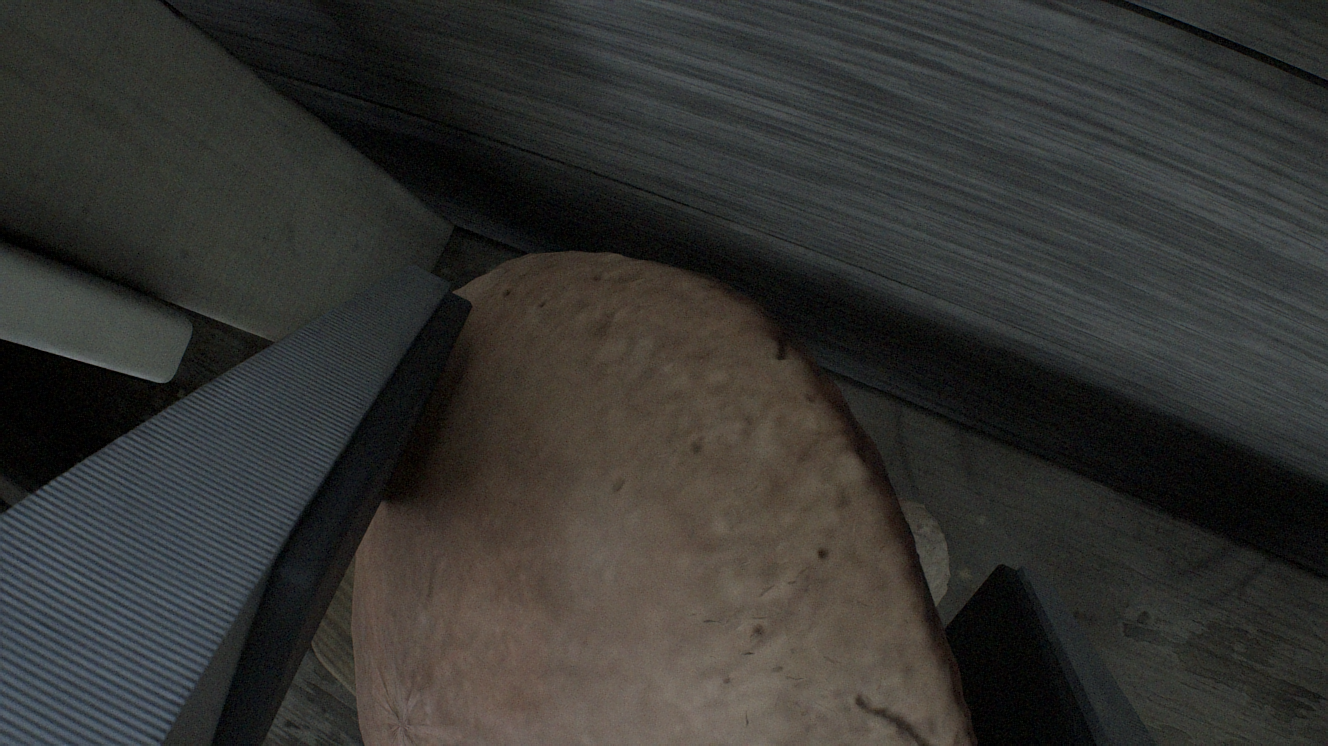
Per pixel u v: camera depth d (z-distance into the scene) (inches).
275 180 9.79
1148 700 10.30
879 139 7.68
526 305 2.53
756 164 9.63
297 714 12.87
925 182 8.11
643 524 2.03
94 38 6.98
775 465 1.99
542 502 2.18
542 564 2.14
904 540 2.00
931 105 6.67
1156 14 4.53
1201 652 10.24
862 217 9.77
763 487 1.97
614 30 7.81
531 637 2.12
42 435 14.99
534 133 11.99
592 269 2.54
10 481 12.10
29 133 6.76
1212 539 10.45
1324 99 4.27
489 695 2.19
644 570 1.99
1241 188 5.55
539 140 12.22
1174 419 11.48
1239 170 5.37
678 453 2.05
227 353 14.23
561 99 10.21
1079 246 7.83
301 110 9.74
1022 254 8.66
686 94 8.57
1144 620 10.50
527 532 2.19
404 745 2.54
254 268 10.03
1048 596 2.76
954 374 14.93
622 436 2.13
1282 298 6.70
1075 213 7.24
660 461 2.06
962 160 7.33
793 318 16.26
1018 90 5.87
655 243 15.20
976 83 6.05
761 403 2.09
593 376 2.25
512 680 2.14
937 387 16.54
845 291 12.97
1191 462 13.20
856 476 2.01
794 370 2.17
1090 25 4.79
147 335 8.08
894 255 10.51
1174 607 10.43
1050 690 2.35
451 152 14.88
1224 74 4.55
